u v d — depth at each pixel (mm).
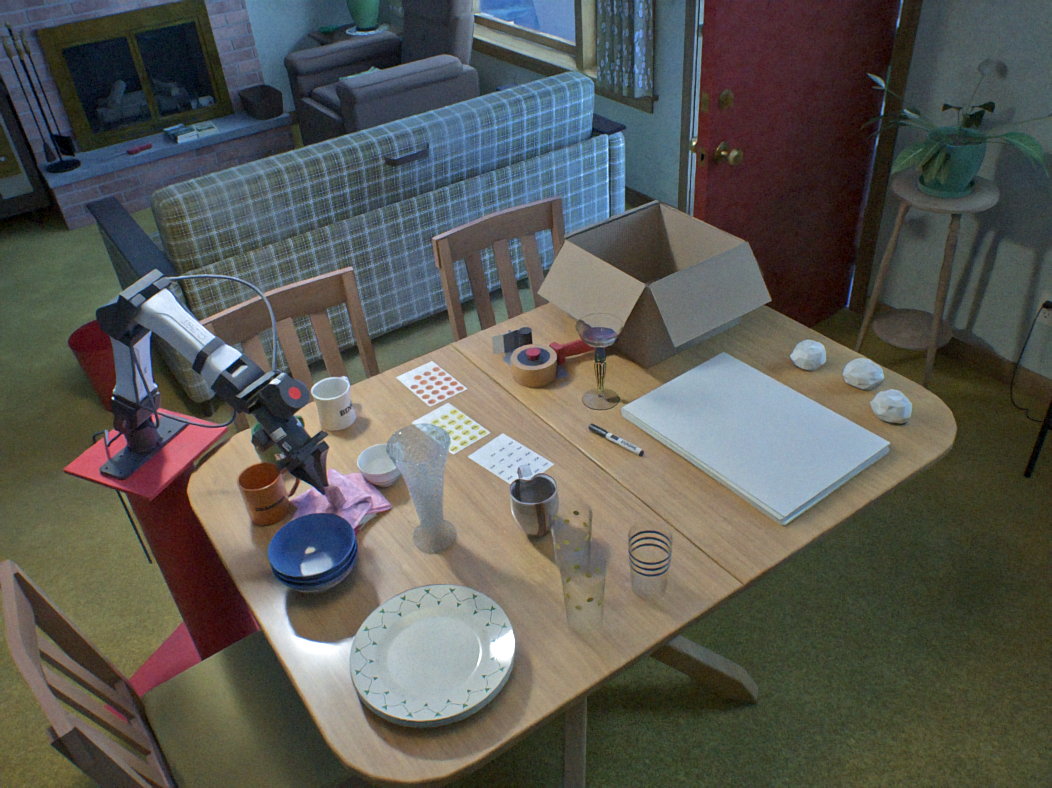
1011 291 2947
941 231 3077
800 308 3312
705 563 1545
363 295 3325
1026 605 2329
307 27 5553
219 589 2068
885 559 2488
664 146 4096
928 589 2393
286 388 1549
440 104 4625
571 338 2150
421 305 3501
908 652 2238
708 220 2705
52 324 3883
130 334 1604
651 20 3763
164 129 4855
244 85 5107
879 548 2522
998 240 2915
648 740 2092
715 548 1571
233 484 1800
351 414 1922
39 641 1436
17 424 3296
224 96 5046
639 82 3918
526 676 1383
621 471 1751
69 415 3320
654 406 1878
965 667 2192
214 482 1809
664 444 1800
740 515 1632
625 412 1876
